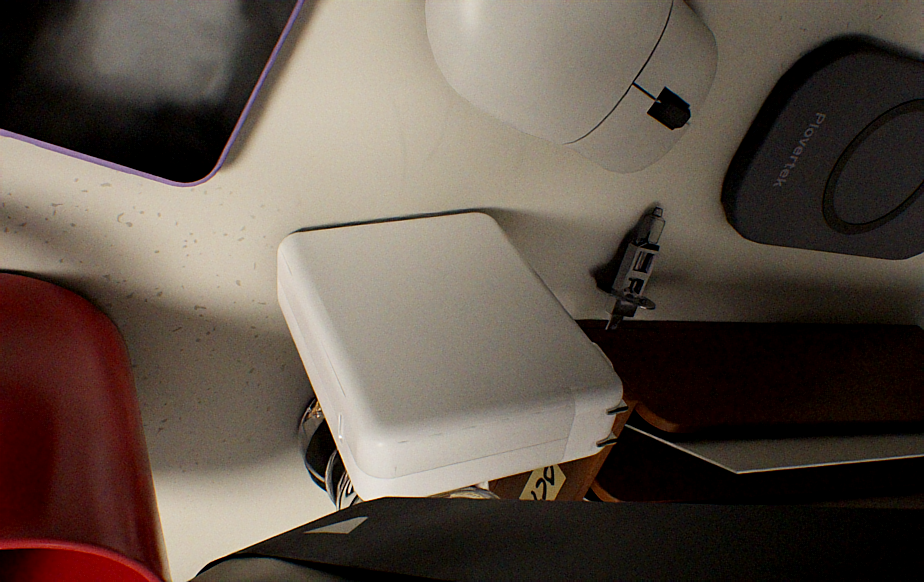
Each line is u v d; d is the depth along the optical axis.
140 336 0.277
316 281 0.252
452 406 0.218
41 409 0.208
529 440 0.227
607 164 0.276
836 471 0.404
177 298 0.274
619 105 0.249
